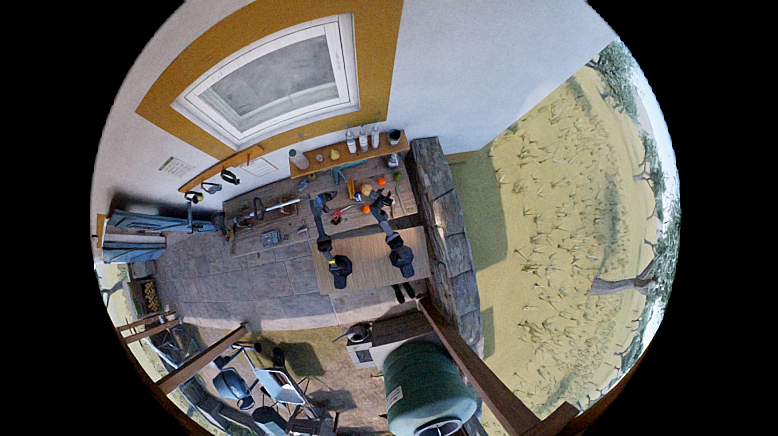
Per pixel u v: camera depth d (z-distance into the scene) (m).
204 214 1.490
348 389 2.029
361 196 1.516
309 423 1.294
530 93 0.831
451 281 1.368
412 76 0.701
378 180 1.491
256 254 2.154
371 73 0.637
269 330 2.054
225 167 0.888
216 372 1.745
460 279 1.368
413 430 0.636
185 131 0.432
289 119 0.830
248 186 1.359
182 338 1.714
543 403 2.067
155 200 0.653
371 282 1.530
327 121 0.917
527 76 0.653
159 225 0.787
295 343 2.066
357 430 1.880
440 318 1.558
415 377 1.053
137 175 0.315
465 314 1.346
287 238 1.433
